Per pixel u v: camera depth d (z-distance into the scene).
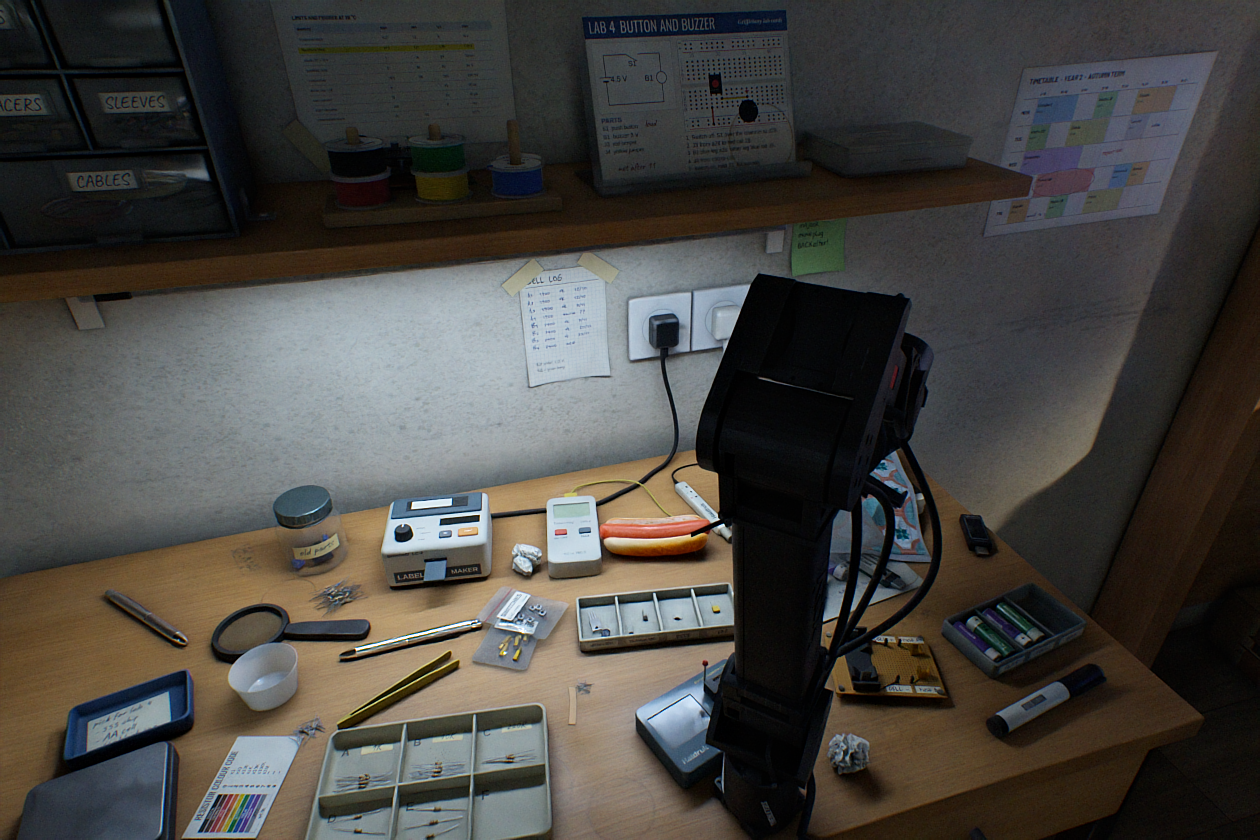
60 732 0.697
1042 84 0.979
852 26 0.869
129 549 0.920
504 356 0.940
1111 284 1.191
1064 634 0.758
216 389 0.856
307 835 0.592
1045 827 0.729
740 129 0.769
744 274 0.985
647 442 1.073
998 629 0.766
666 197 0.719
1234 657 1.714
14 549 0.880
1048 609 0.807
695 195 0.724
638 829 0.611
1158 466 1.441
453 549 0.824
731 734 0.603
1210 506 1.370
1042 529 1.457
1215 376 1.314
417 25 0.741
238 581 0.858
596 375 0.990
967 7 0.899
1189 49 1.020
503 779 0.643
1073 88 0.996
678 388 1.043
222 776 0.655
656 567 0.870
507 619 0.781
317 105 0.748
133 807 0.608
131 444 0.859
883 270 1.048
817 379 0.426
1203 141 1.104
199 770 0.661
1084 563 1.556
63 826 0.597
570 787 0.642
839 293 0.424
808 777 0.572
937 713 0.702
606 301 0.945
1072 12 0.943
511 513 0.949
